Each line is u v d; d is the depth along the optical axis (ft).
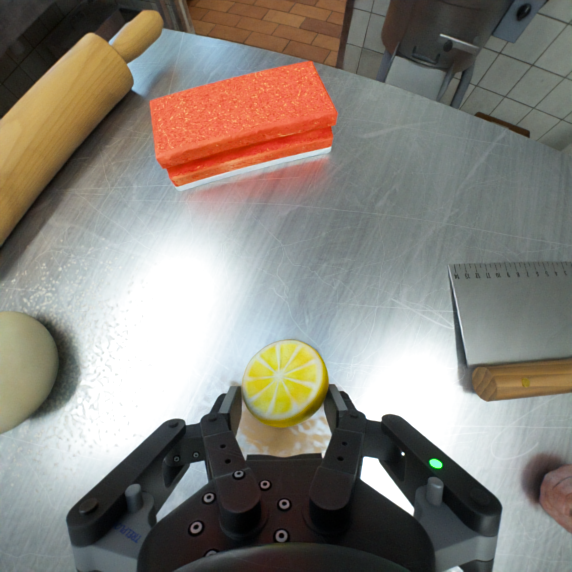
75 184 0.741
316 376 0.475
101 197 0.725
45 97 0.613
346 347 0.610
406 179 0.709
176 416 0.583
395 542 0.187
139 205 0.713
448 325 0.614
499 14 1.967
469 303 0.608
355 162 0.725
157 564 0.171
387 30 2.469
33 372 0.520
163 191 0.721
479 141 0.738
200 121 0.596
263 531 0.202
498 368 0.526
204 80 0.823
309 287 0.645
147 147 0.762
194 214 0.700
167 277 0.661
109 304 0.649
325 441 0.563
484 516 0.200
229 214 0.696
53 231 0.705
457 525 0.214
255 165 0.707
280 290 0.645
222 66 0.837
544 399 0.563
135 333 0.630
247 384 0.521
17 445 0.569
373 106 0.775
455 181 0.706
